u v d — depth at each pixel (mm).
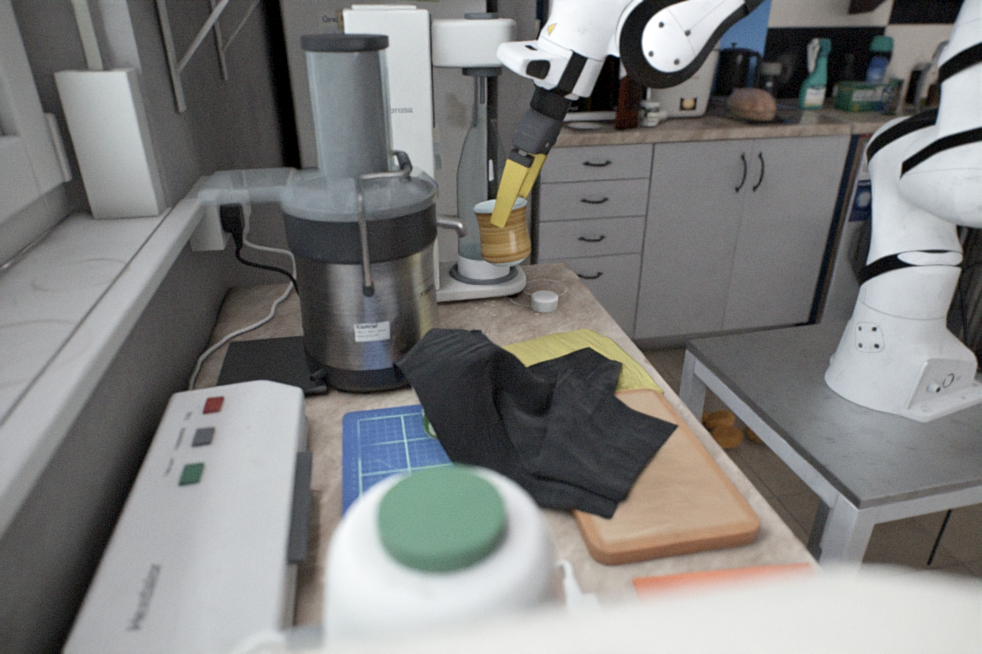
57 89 761
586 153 2292
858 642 129
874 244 916
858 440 886
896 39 2948
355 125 718
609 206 2397
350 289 750
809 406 960
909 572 1722
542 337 951
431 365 680
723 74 2728
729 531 586
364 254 711
